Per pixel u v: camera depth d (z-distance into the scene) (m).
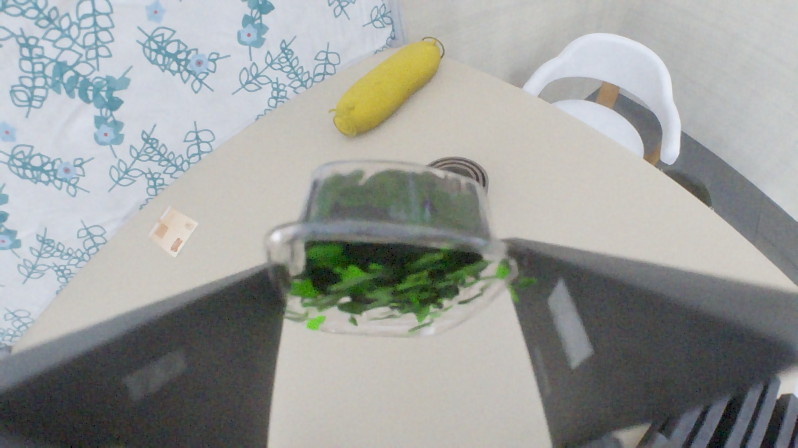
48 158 0.257
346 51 0.551
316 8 0.445
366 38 0.558
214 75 0.404
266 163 0.436
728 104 1.130
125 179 0.383
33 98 0.202
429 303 0.133
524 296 0.087
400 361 0.257
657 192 0.317
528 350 0.085
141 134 0.367
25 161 0.228
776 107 0.876
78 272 0.377
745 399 0.143
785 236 0.982
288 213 0.371
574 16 1.035
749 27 0.790
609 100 1.015
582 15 1.068
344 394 0.244
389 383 0.247
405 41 0.605
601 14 1.169
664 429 0.162
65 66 0.218
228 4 0.342
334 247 0.072
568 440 0.056
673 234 0.282
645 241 0.284
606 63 0.892
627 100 1.725
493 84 0.477
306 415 0.235
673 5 1.068
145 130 0.369
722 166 1.313
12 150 0.206
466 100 0.456
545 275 0.071
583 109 0.984
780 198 1.065
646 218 0.300
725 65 1.021
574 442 0.053
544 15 0.913
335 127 0.458
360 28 0.532
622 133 0.896
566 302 0.060
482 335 0.261
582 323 0.053
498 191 0.347
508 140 0.394
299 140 0.454
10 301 0.272
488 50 0.871
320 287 0.099
